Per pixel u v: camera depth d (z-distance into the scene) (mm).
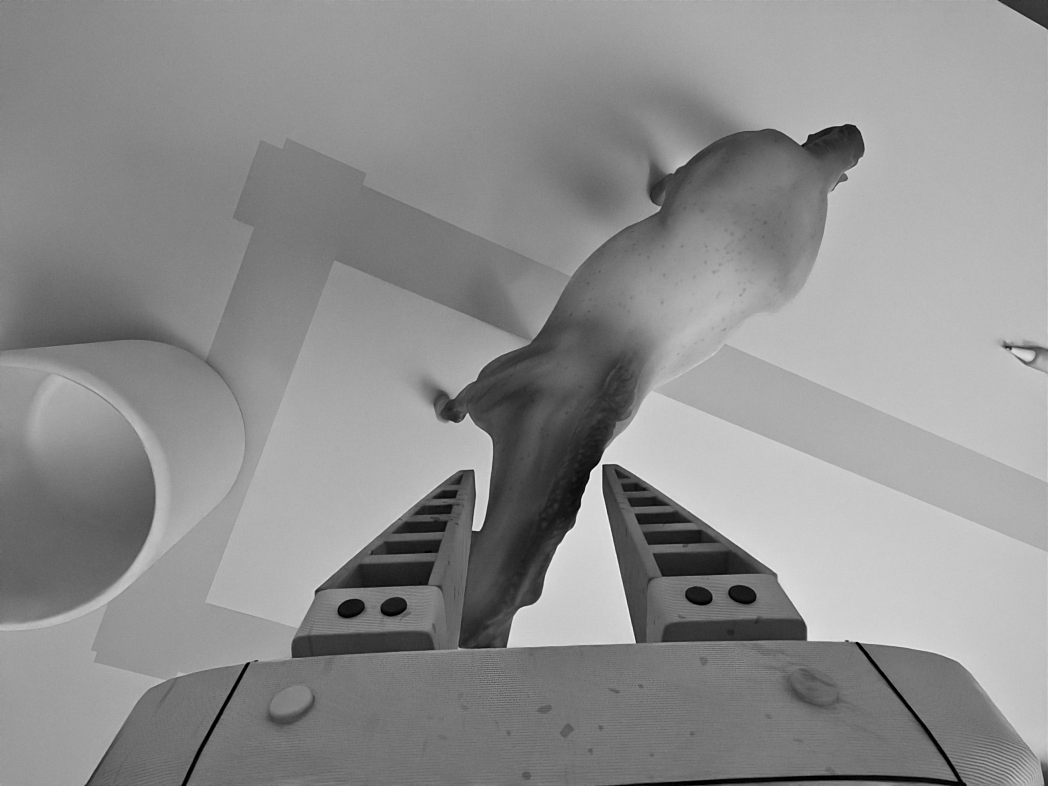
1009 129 317
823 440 326
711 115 294
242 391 281
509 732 75
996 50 310
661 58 287
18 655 283
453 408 241
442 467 299
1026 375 338
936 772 70
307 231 275
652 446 313
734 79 294
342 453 291
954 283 325
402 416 293
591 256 197
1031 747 373
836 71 300
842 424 327
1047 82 317
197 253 270
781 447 324
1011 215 324
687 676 83
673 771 69
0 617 199
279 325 279
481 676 84
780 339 315
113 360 214
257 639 297
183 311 273
